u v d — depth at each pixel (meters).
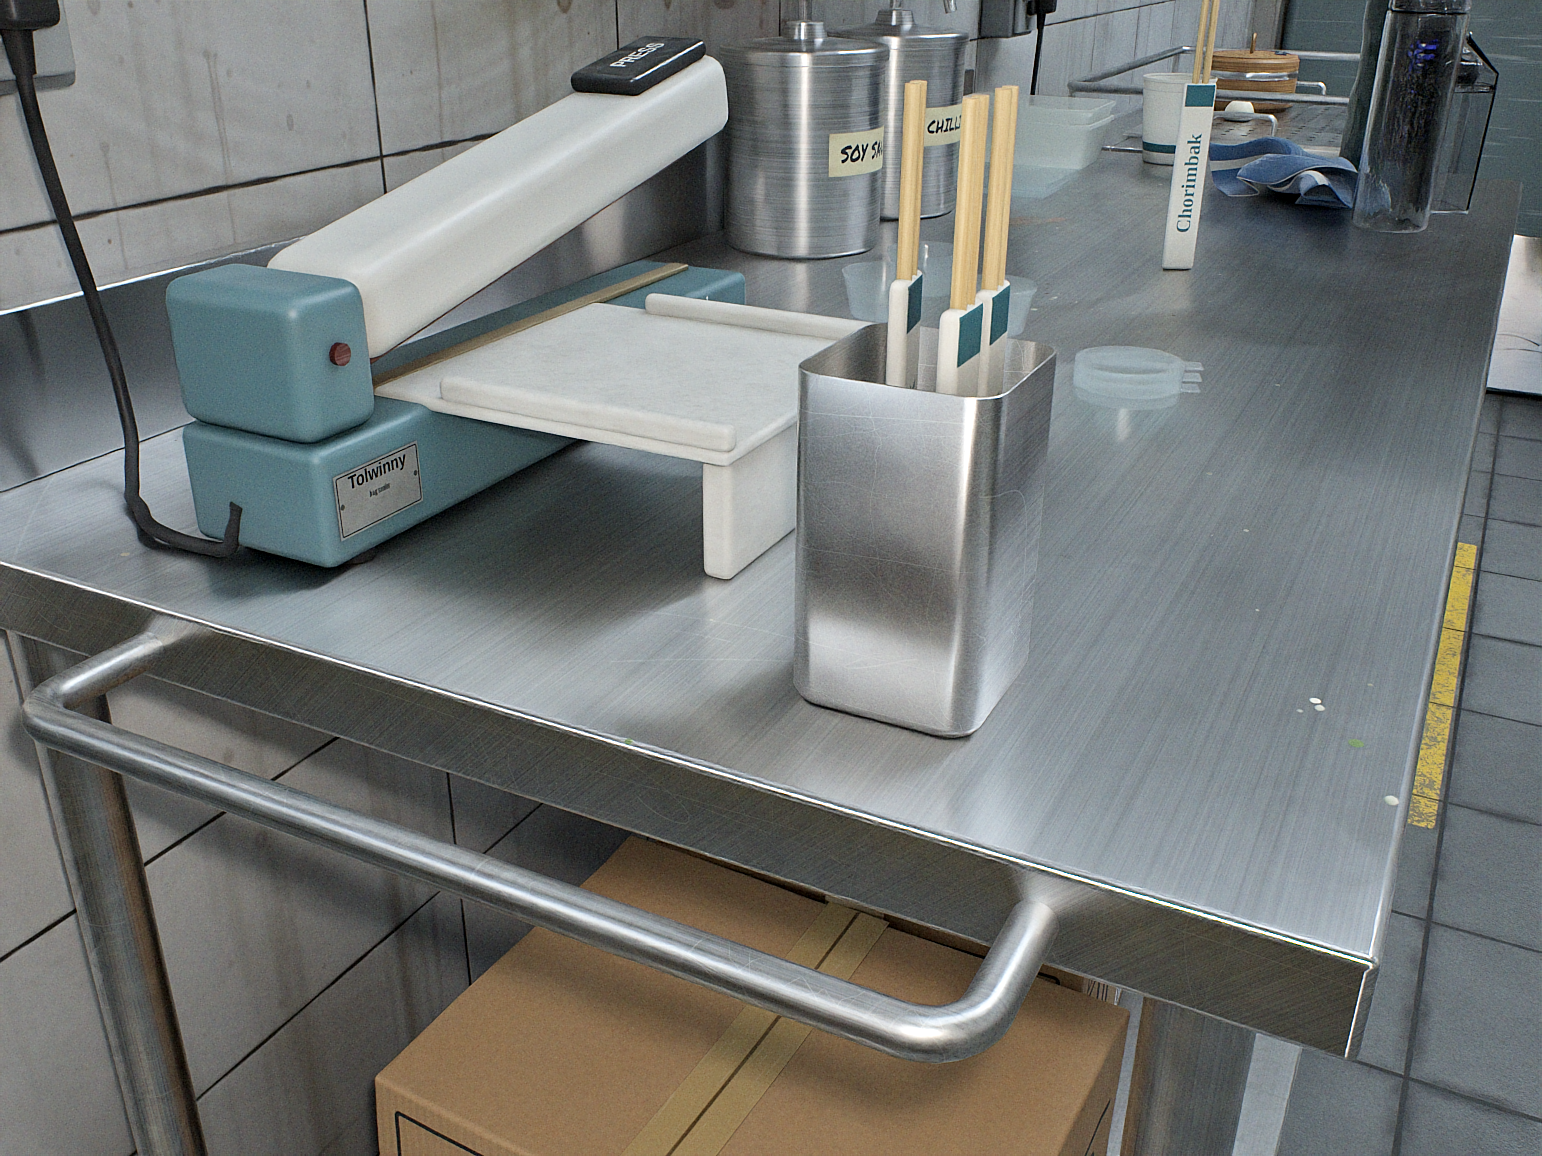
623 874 1.056
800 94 1.163
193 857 0.937
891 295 0.494
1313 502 0.720
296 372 0.587
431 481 0.669
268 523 0.627
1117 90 1.956
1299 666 0.561
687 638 0.581
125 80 0.776
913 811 0.469
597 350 0.730
